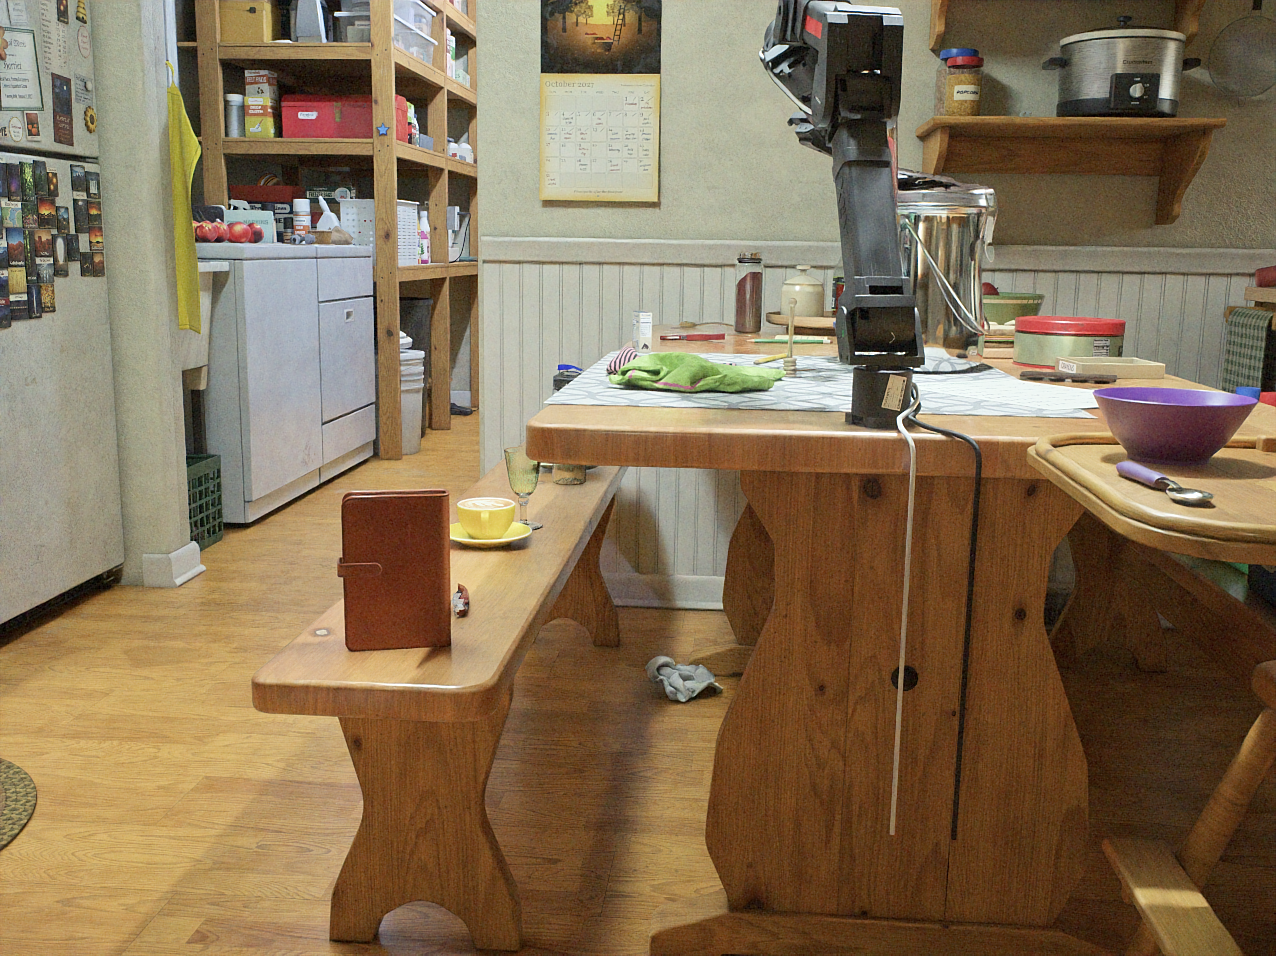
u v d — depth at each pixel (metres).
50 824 2.011
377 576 1.478
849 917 1.637
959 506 1.531
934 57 2.983
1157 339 3.055
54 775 2.194
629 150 3.069
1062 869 1.606
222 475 4.045
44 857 1.904
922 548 1.544
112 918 1.736
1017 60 2.969
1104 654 2.953
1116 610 2.811
